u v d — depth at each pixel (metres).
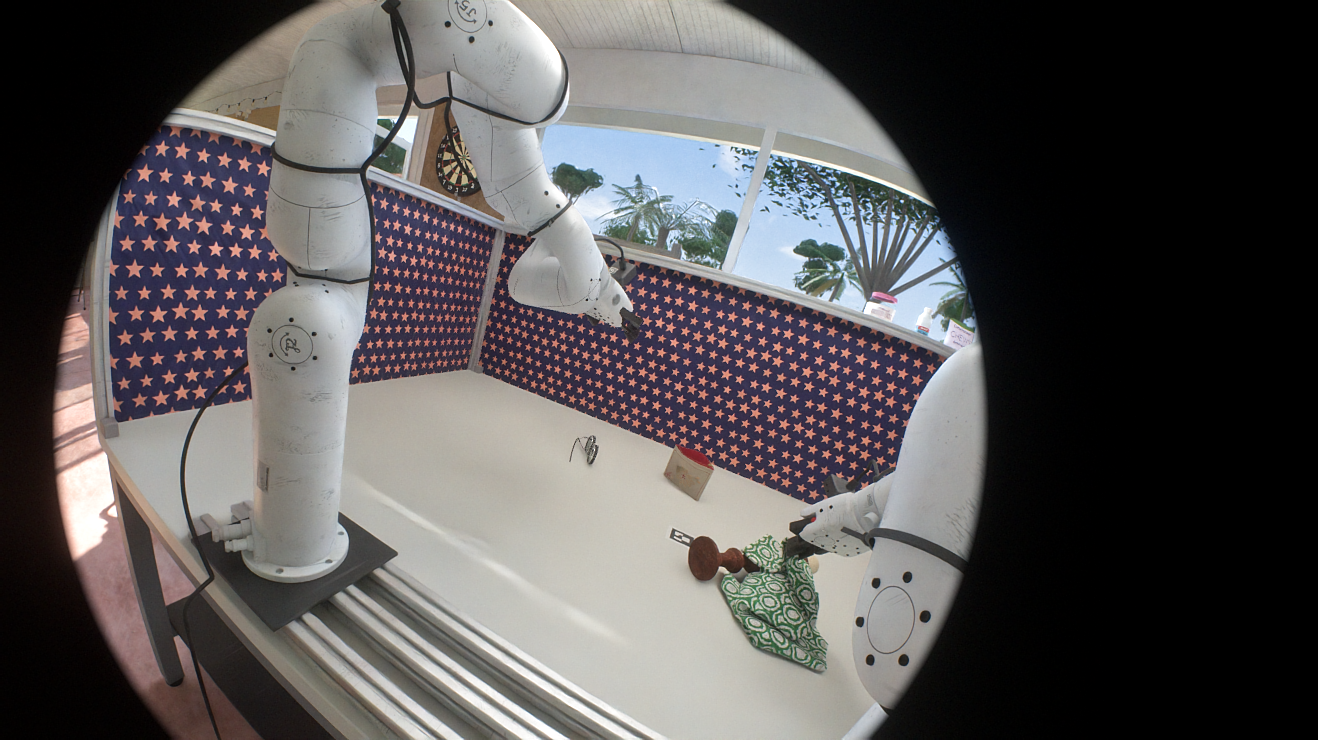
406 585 0.492
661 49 1.769
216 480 0.610
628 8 1.535
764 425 1.205
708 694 0.467
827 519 0.531
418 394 1.227
